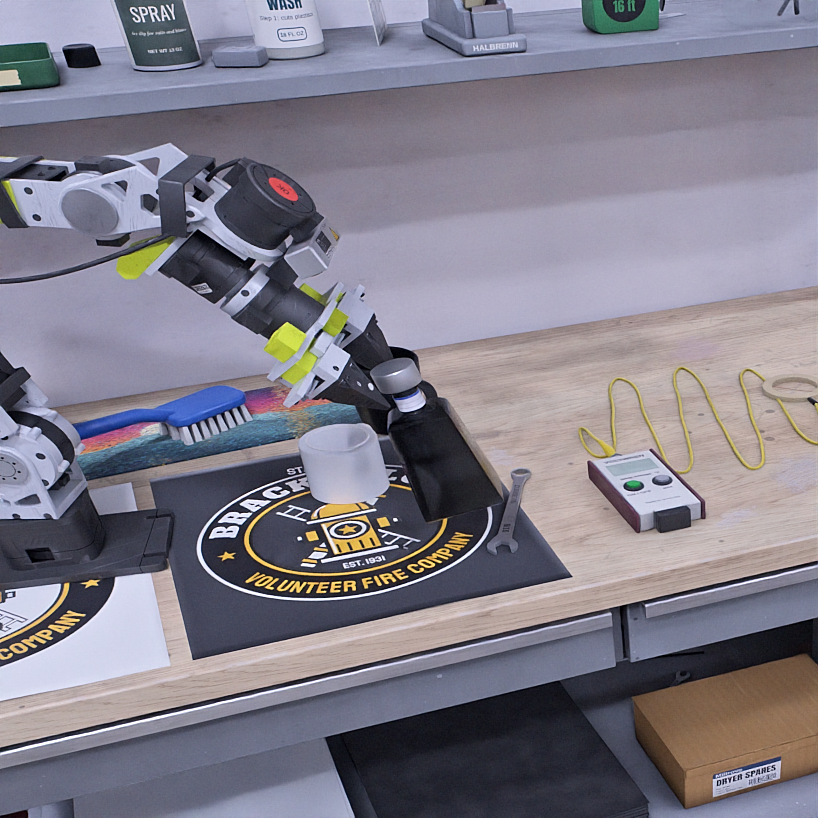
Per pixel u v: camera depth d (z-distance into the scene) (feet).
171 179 3.011
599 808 5.817
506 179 5.125
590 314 5.717
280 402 5.026
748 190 5.571
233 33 4.389
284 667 3.642
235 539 4.147
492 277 5.408
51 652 3.630
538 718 6.376
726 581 4.088
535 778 5.999
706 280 5.819
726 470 4.474
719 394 5.012
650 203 5.439
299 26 3.918
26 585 3.912
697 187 5.468
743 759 5.842
